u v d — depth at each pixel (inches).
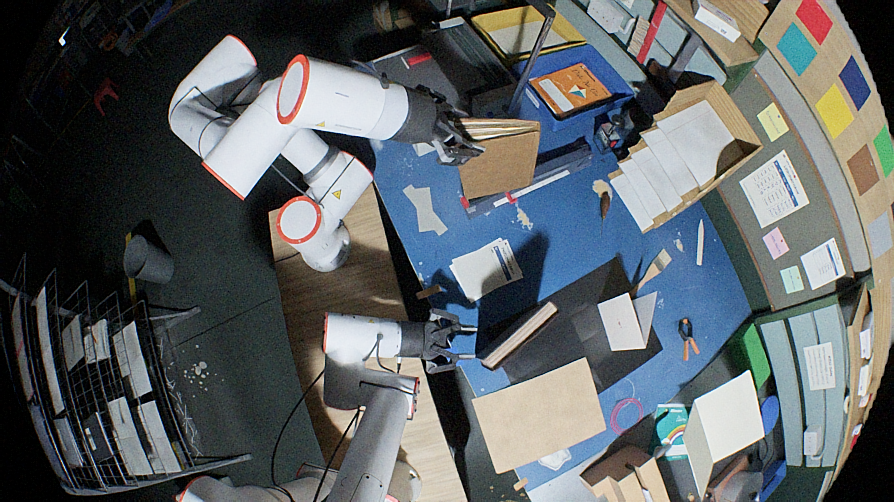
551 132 39.87
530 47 42.92
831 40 8.34
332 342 24.36
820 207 18.24
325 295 37.22
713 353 31.52
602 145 39.38
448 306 34.13
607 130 36.35
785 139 20.44
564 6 42.18
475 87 35.51
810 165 18.21
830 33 7.94
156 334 63.20
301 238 30.38
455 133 19.40
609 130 36.16
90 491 16.93
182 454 51.09
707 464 23.33
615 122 33.73
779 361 27.25
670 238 35.80
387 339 25.74
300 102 12.47
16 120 66.06
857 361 10.09
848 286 15.22
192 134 17.34
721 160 25.27
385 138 17.04
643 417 30.01
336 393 24.40
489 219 36.69
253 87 25.45
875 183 8.89
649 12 29.15
